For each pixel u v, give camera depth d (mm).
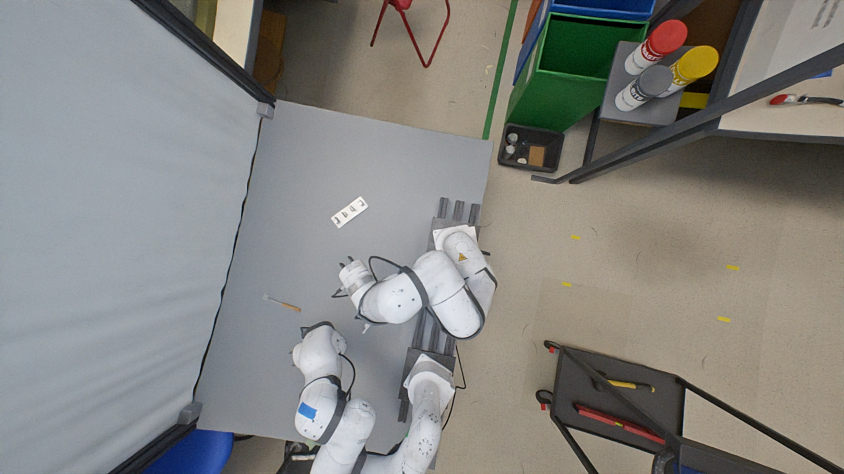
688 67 883
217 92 794
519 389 1761
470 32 1845
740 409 1740
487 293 538
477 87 1832
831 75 899
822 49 692
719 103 839
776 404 1739
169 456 1201
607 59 1412
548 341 1767
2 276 518
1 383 556
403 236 944
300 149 961
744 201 1777
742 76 817
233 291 948
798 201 1773
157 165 675
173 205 728
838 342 1746
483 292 540
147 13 621
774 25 793
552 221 1793
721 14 1331
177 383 872
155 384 810
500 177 1809
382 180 952
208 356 942
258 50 1660
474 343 1776
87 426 693
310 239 949
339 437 512
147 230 685
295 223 952
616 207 1788
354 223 949
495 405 1761
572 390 1561
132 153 631
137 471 791
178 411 900
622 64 998
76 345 621
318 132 962
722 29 1394
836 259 1761
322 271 945
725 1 1281
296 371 935
